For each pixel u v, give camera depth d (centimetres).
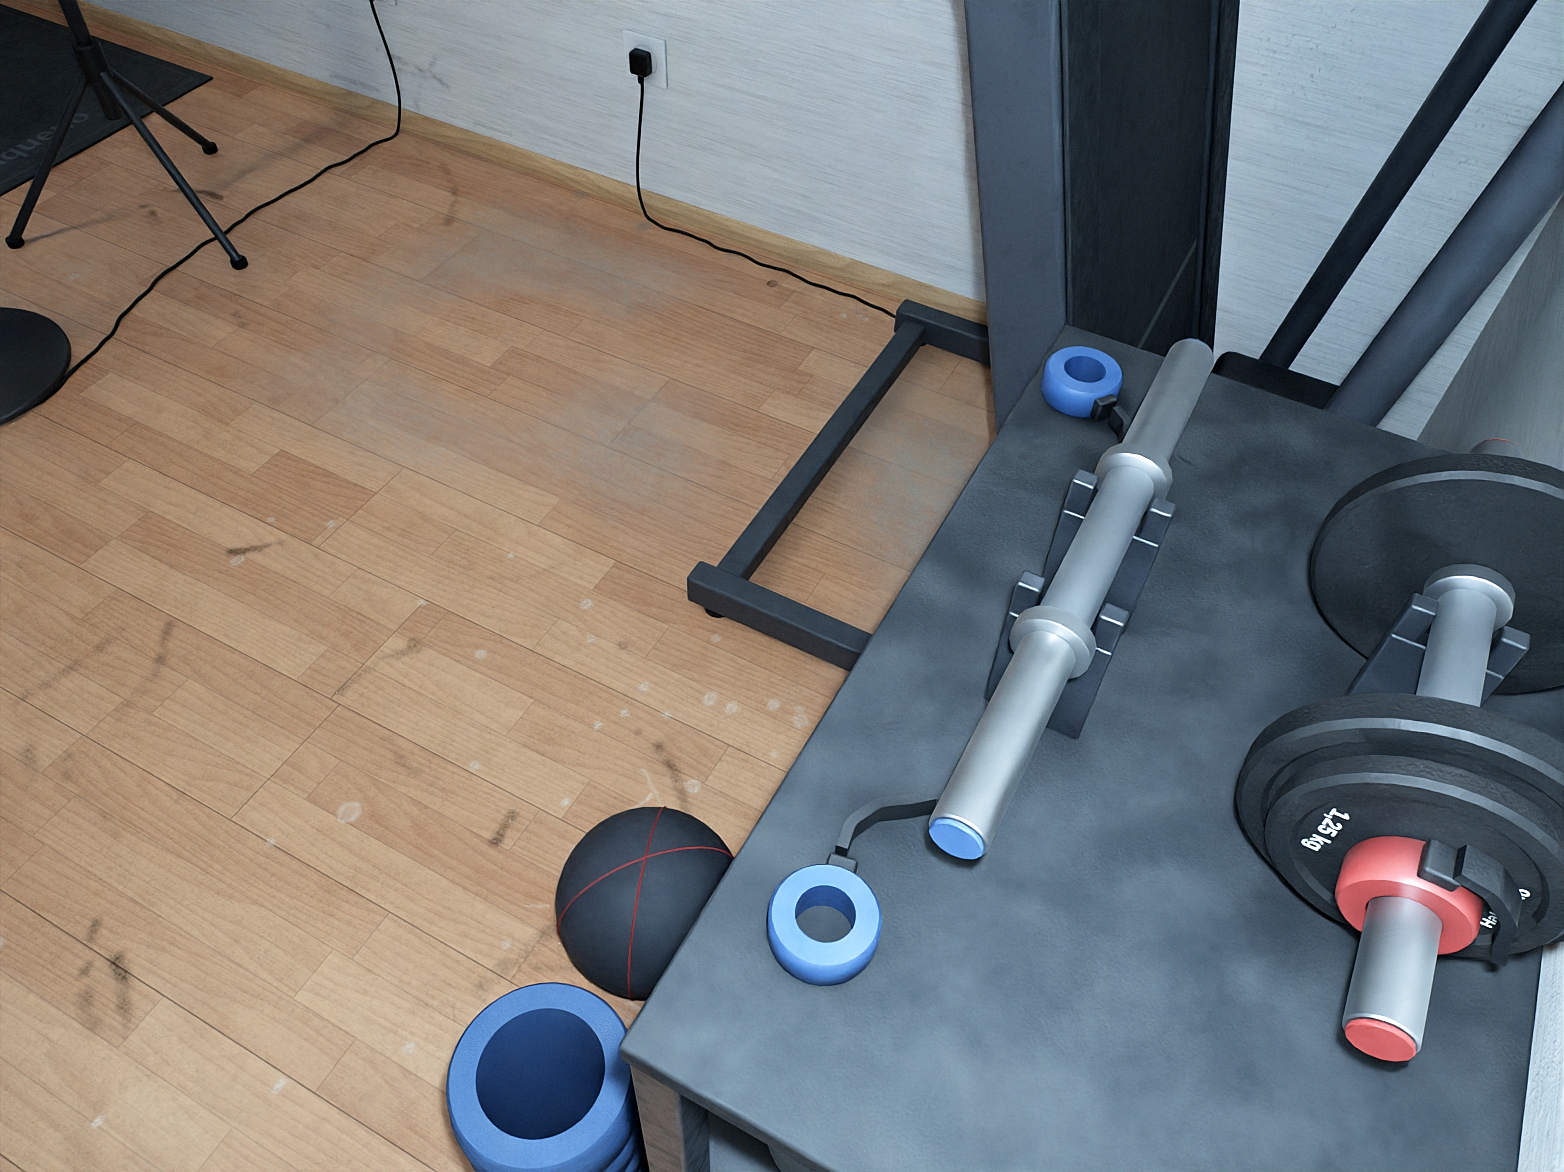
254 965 130.8
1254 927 62.8
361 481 179.4
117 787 144.5
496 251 218.8
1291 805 55.1
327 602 164.1
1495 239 83.4
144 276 210.3
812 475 176.4
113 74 203.8
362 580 166.9
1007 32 95.3
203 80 254.4
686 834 122.7
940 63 181.4
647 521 176.1
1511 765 49.5
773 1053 57.8
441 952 132.5
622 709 154.3
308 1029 126.5
